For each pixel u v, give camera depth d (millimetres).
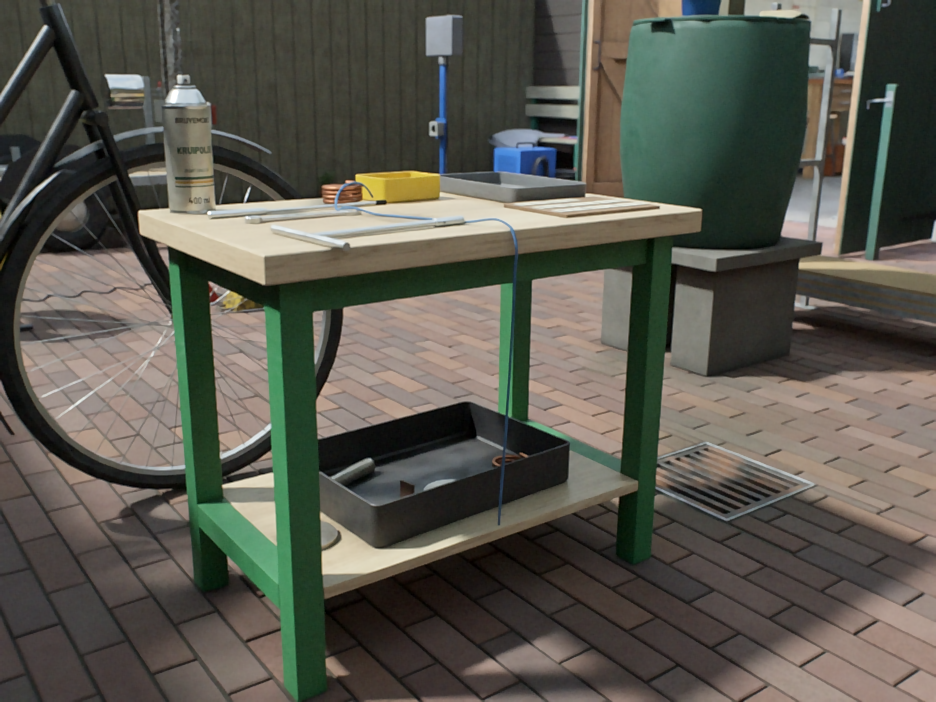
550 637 1399
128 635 1395
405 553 1316
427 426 1698
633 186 2727
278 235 1169
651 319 1493
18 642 1374
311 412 1152
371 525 1320
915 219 4932
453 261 1193
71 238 4526
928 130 4814
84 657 1339
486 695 1266
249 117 6242
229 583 1540
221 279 1264
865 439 2205
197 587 1539
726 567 1609
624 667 1332
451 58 7087
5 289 1600
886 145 4363
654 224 1403
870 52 4331
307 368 1134
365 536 1338
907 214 4875
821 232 5404
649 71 2587
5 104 1539
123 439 2161
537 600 1500
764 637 1403
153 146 1697
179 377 1438
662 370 1539
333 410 2366
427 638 1393
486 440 1722
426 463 1621
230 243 1110
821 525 1766
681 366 2739
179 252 1358
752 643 1388
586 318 3340
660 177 2622
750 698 1262
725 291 2630
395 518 1330
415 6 6801
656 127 2589
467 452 1672
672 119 2549
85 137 5655
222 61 6048
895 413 2385
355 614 1454
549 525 1766
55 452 1716
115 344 2944
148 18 5716
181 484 1878
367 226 1251
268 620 1435
